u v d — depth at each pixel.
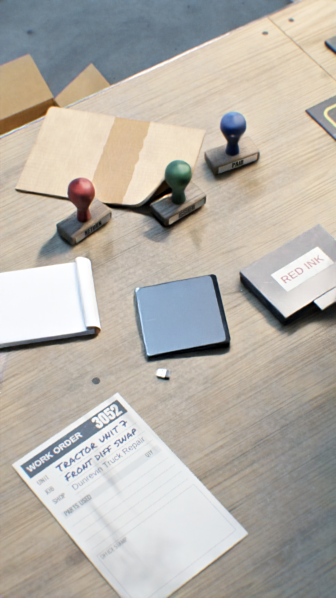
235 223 1.442
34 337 1.333
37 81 2.362
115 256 1.414
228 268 1.400
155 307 1.359
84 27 3.104
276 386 1.300
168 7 3.146
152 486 1.226
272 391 1.296
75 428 1.270
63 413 1.284
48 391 1.301
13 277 1.386
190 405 1.287
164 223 1.432
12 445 1.261
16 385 1.307
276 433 1.264
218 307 1.363
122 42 3.066
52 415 1.283
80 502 1.217
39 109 2.361
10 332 1.338
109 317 1.360
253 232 1.433
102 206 1.437
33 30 3.101
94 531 1.197
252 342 1.336
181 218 1.448
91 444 1.258
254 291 1.368
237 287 1.383
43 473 1.238
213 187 1.478
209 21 3.109
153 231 1.437
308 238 1.401
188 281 1.376
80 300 1.364
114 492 1.223
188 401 1.290
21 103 2.342
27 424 1.277
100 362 1.323
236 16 3.119
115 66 3.012
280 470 1.237
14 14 3.141
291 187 1.475
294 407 1.283
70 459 1.247
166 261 1.408
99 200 1.444
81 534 1.195
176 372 1.313
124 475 1.235
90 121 1.545
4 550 1.189
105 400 1.293
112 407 1.285
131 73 2.995
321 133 1.531
